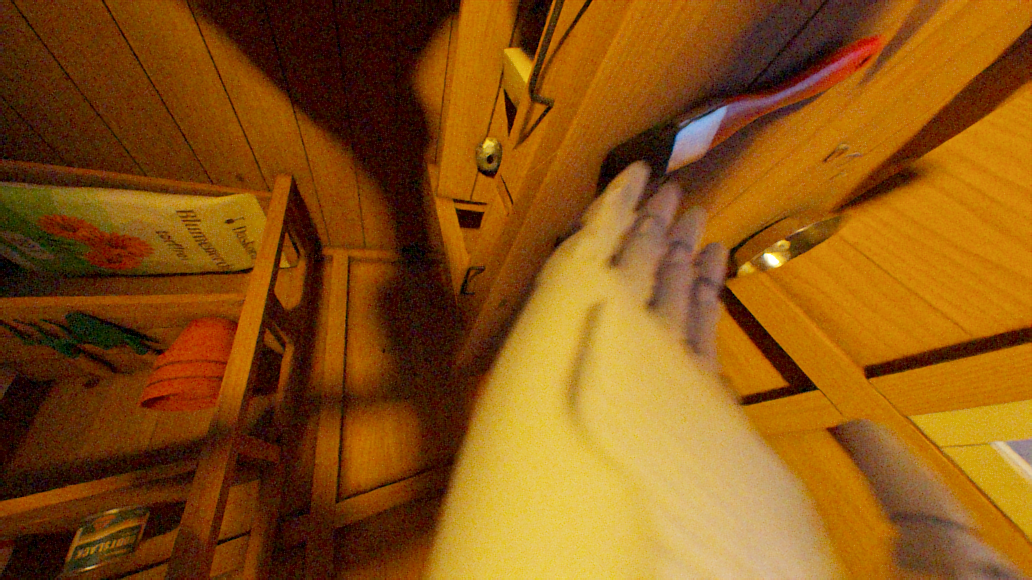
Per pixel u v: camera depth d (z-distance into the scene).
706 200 0.342
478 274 0.558
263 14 0.665
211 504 0.478
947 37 0.242
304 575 0.695
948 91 0.301
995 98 0.335
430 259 1.444
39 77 0.659
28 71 0.647
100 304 0.584
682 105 0.221
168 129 0.790
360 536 0.793
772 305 0.553
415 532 0.838
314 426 0.895
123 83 0.699
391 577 0.770
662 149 0.233
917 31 0.229
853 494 0.502
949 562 0.063
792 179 0.357
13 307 0.539
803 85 0.222
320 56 0.745
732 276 0.610
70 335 0.618
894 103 0.293
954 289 0.409
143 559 0.656
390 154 0.998
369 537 0.799
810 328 0.508
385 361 1.089
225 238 0.908
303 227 1.150
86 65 0.662
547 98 0.295
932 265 0.423
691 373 0.053
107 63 0.667
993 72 0.296
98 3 0.598
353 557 0.767
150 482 0.482
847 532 0.512
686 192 0.316
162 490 0.550
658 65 0.190
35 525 0.499
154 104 0.742
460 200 1.021
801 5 0.187
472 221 1.378
